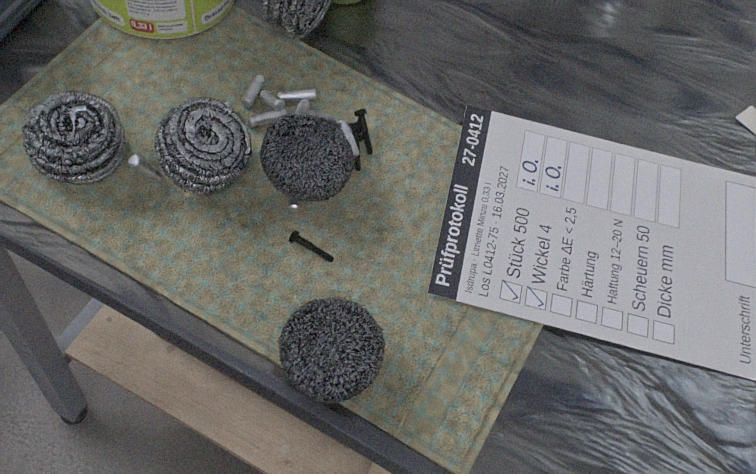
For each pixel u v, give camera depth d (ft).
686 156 2.749
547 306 2.392
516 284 2.413
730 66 2.970
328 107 2.676
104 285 2.300
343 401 2.130
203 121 2.370
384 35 2.875
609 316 2.402
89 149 2.323
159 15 2.642
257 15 2.856
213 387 4.288
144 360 4.321
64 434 4.849
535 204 2.559
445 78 2.808
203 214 2.429
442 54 2.861
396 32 2.888
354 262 2.403
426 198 2.541
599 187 2.622
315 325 2.179
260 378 2.217
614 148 2.706
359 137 2.604
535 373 2.307
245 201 2.466
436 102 2.752
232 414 4.229
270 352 2.239
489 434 2.207
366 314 2.197
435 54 2.857
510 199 2.556
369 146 2.584
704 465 2.232
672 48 2.986
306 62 2.759
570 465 2.190
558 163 2.648
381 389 2.221
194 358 4.354
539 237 2.503
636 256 2.514
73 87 2.603
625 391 2.311
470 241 2.464
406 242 2.456
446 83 2.798
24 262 5.351
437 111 2.734
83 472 4.757
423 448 2.154
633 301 2.437
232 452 4.147
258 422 4.222
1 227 2.356
